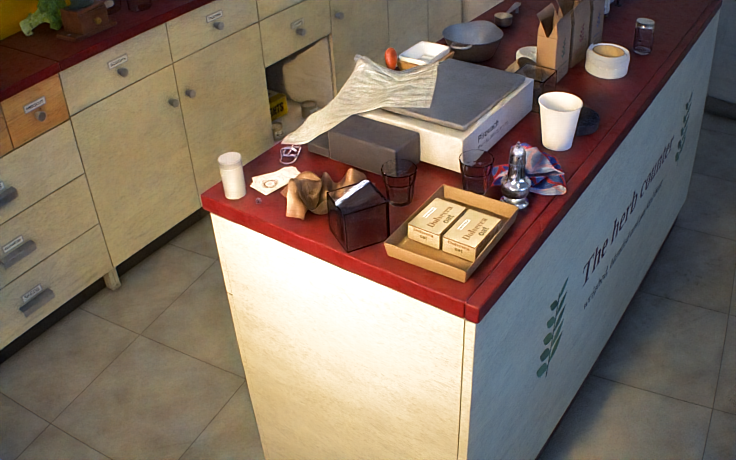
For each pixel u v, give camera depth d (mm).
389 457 1457
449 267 1127
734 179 3004
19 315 2256
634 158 1704
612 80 1713
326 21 3137
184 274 2674
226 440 2039
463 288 1125
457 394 1220
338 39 3248
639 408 2041
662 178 2121
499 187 1351
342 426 1504
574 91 1669
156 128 2533
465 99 1439
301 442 1655
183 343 2375
